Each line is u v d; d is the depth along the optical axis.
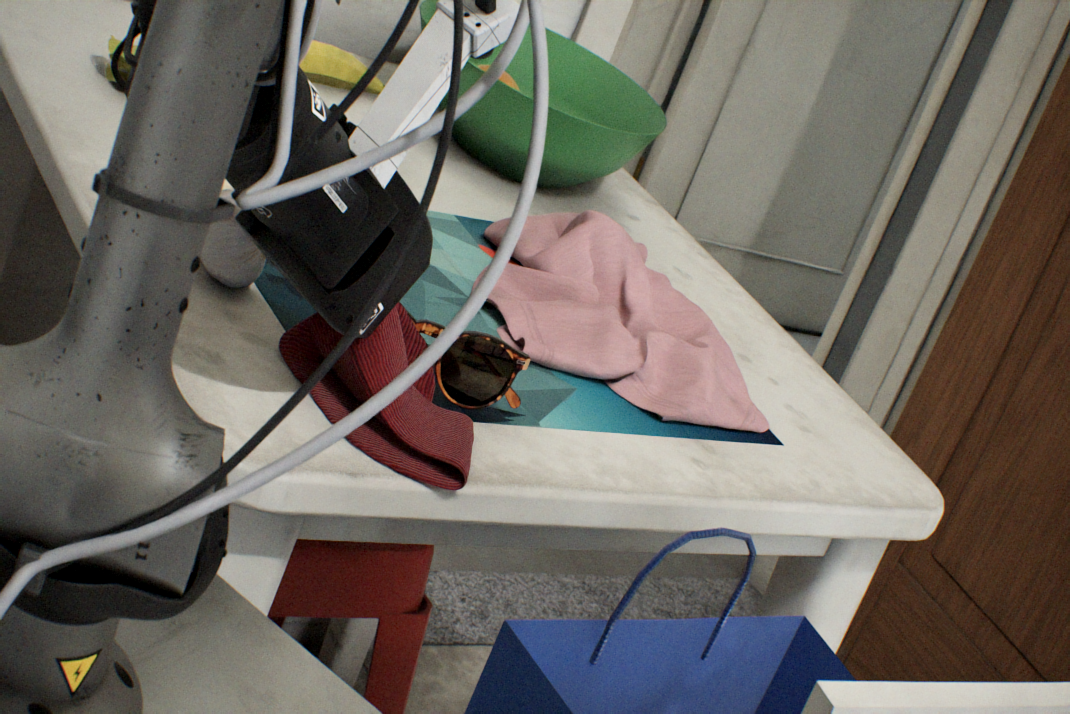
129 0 1.527
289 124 0.637
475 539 1.111
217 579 0.807
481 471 1.039
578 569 2.530
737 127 3.482
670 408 1.223
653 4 3.273
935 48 3.643
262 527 0.988
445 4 0.890
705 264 1.570
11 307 1.625
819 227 3.747
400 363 1.030
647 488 1.120
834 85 3.553
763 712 1.156
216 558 0.645
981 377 2.329
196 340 1.019
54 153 1.161
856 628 2.483
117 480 0.610
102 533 0.613
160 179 0.594
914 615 2.393
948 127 2.602
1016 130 2.347
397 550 1.445
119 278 0.601
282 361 1.046
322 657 2.019
